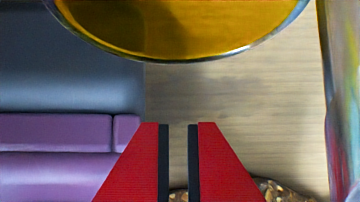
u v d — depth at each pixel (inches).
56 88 14.24
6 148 14.10
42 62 14.34
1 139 14.13
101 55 14.45
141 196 6.14
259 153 19.17
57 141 14.16
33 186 14.10
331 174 5.27
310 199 20.35
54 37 14.56
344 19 5.34
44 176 13.98
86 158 14.07
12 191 14.21
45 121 14.31
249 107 17.78
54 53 14.42
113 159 14.08
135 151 6.49
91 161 14.04
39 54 14.40
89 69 14.32
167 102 17.59
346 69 5.23
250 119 18.12
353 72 5.10
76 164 14.02
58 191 14.24
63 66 14.32
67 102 14.34
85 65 14.35
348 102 5.09
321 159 19.41
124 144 14.20
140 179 6.27
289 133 18.56
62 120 14.34
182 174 19.81
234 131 18.46
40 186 14.10
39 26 14.64
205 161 6.41
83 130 14.27
